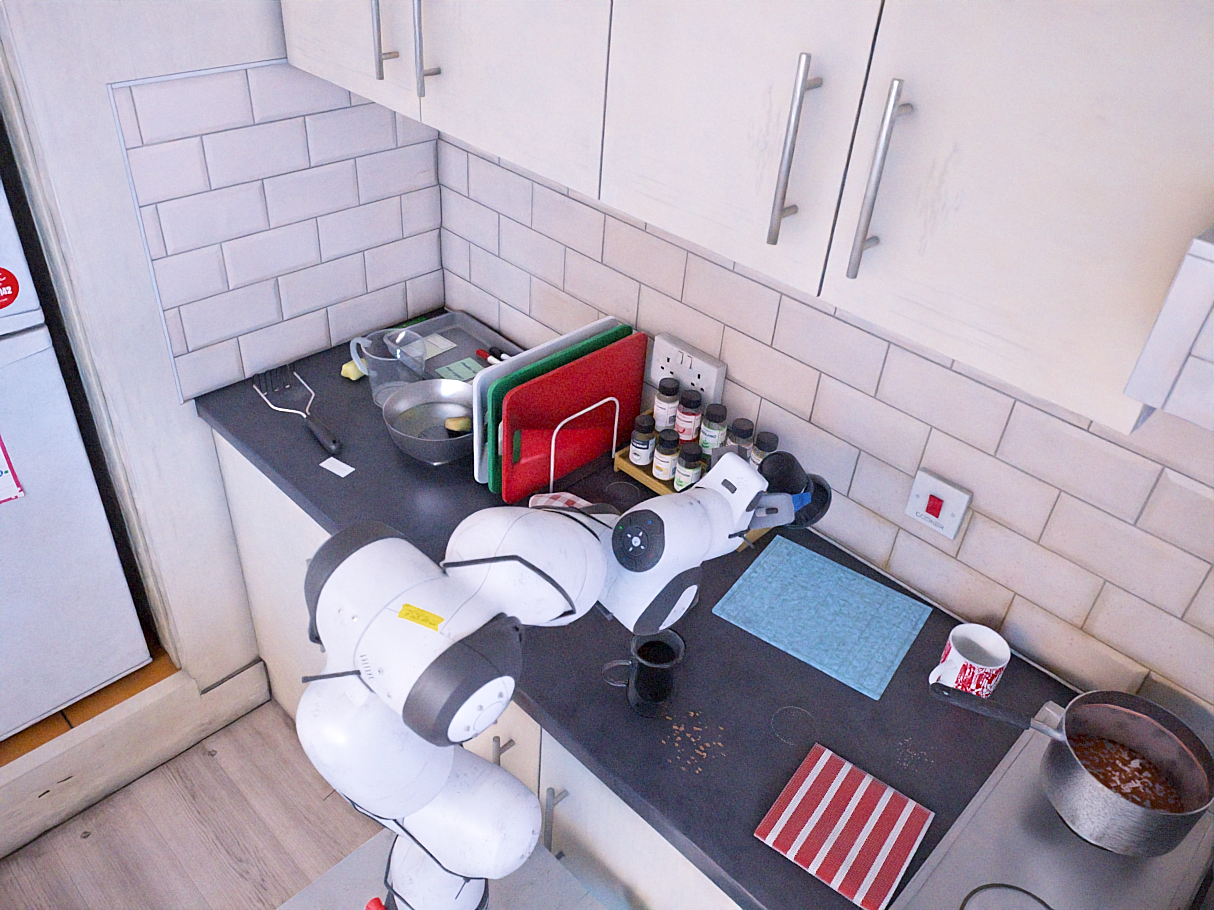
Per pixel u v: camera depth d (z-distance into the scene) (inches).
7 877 78.12
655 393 72.03
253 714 92.71
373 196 76.83
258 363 76.08
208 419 72.75
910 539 60.22
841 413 60.21
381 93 59.55
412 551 32.57
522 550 32.43
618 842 53.14
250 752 89.25
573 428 66.63
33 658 76.93
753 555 63.32
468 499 65.95
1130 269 32.51
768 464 52.39
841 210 39.58
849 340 57.63
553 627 56.85
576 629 56.85
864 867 45.23
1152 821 43.33
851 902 44.24
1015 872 45.92
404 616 30.20
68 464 71.58
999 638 53.89
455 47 52.90
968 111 34.34
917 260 38.00
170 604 80.48
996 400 52.30
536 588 33.00
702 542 42.72
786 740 51.39
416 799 35.37
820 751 50.42
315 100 69.39
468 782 39.51
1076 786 45.23
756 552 63.59
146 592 84.22
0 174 66.79
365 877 51.54
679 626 57.64
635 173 46.96
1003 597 56.91
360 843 82.68
